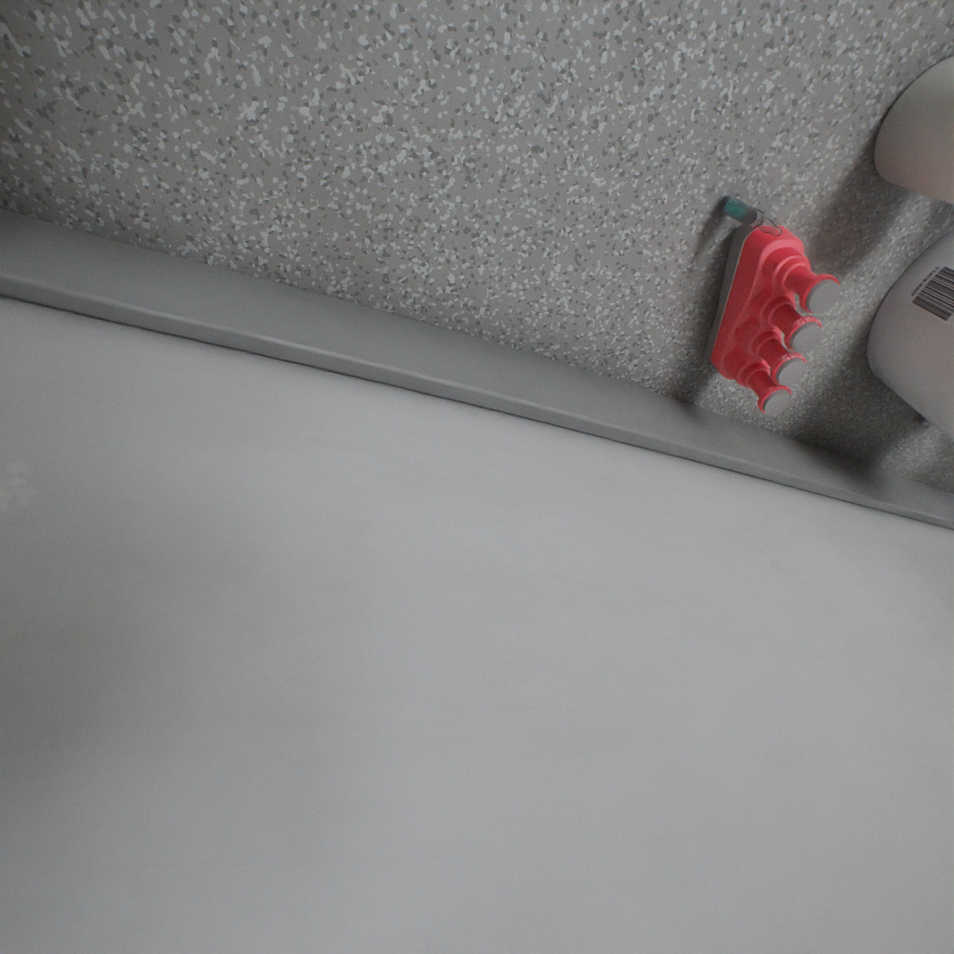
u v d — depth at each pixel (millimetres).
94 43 176
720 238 273
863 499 372
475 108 213
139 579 124
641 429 287
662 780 139
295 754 109
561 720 143
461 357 265
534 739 135
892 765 178
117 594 118
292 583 142
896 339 311
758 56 213
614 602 189
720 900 119
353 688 127
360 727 120
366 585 152
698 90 220
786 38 210
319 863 95
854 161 252
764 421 379
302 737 112
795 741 169
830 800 155
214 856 89
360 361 226
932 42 220
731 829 135
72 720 96
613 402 299
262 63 188
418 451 211
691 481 288
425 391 242
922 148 221
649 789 135
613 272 279
